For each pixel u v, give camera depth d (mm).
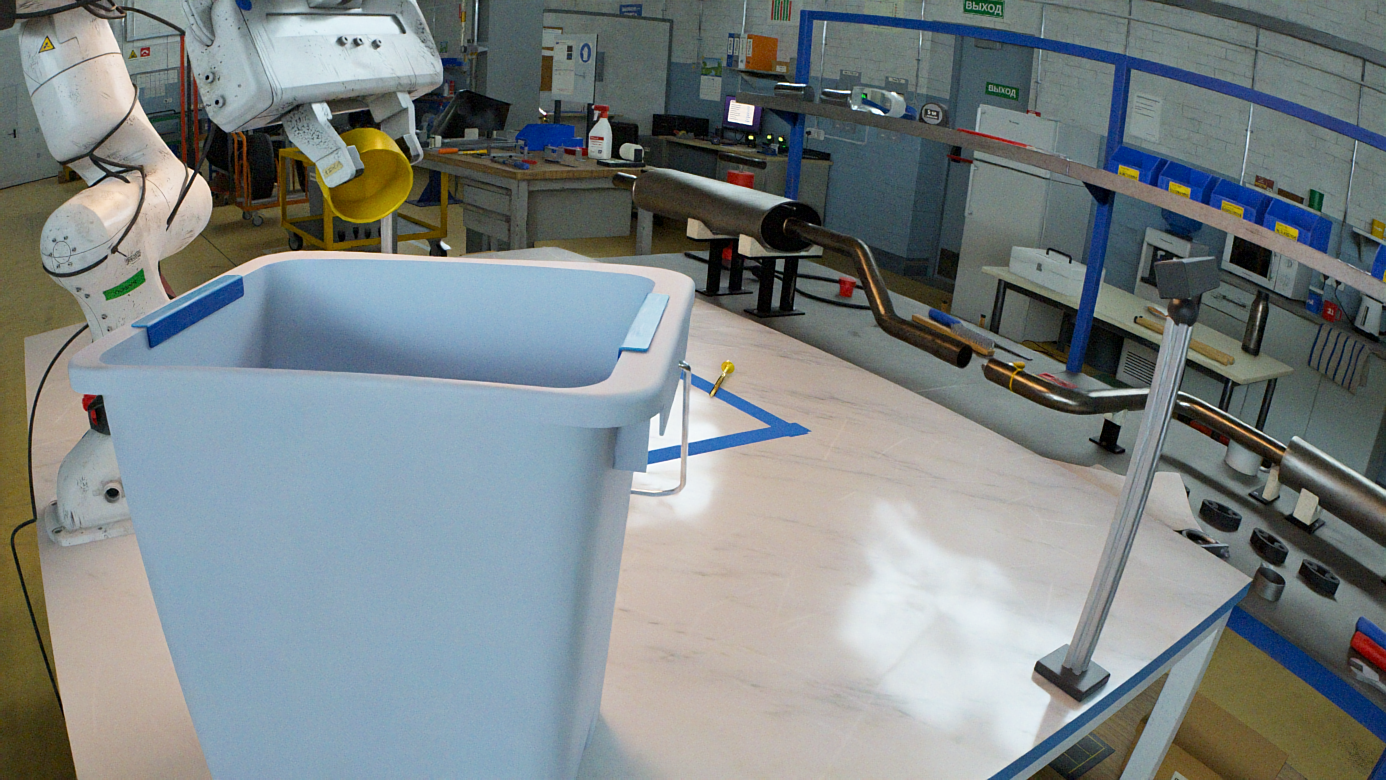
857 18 2099
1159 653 857
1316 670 1016
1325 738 2071
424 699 525
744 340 1623
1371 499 1199
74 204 742
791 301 2057
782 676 803
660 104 7953
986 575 969
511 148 4219
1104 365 4844
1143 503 705
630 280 604
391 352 657
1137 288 4391
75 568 897
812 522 1044
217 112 373
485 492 441
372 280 633
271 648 525
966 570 975
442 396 411
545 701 512
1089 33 4266
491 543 457
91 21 710
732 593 910
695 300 1844
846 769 706
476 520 451
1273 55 3265
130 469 469
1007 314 4979
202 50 359
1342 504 1254
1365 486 1214
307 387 419
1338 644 1020
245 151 6695
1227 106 3688
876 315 1730
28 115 12653
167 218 844
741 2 6720
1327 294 3588
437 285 628
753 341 1622
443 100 10613
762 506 1070
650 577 927
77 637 797
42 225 8404
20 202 10774
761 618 876
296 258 633
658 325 499
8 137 12661
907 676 809
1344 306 3514
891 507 1091
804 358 1561
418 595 483
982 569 979
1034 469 1234
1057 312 5058
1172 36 3783
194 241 6692
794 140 2473
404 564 473
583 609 490
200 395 430
